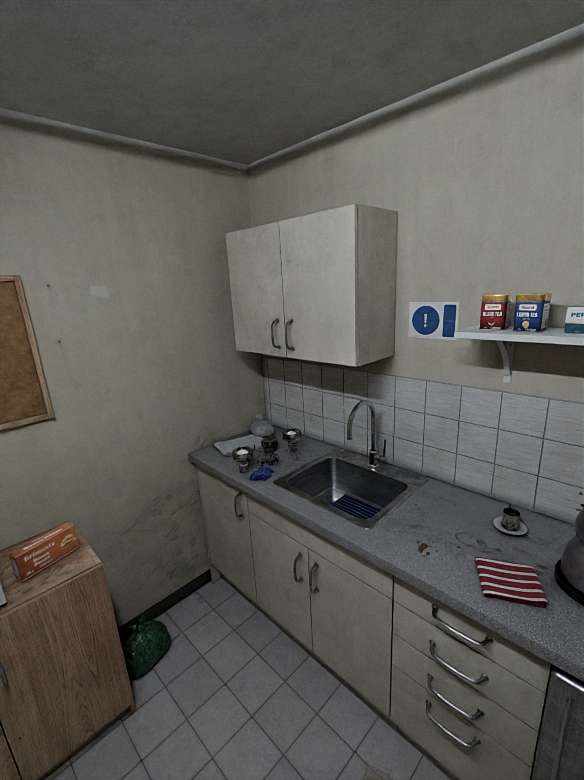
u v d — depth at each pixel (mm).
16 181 1378
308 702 1643
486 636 1049
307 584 1613
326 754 1458
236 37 1012
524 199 1215
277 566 1752
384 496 1752
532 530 1309
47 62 1077
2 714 1246
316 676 1750
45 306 1503
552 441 1312
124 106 1352
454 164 1336
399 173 1482
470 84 1247
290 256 1591
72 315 1577
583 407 1225
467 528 1337
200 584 2304
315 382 2069
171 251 1839
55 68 1107
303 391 2154
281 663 1819
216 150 1827
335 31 1009
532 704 1000
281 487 1671
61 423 1612
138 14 910
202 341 2043
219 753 1479
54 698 1360
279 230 1605
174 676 1784
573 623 956
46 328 1518
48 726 1361
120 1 867
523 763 1061
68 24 931
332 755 1454
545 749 961
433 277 1482
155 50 1049
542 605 1004
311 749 1476
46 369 1540
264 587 1886
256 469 1852
